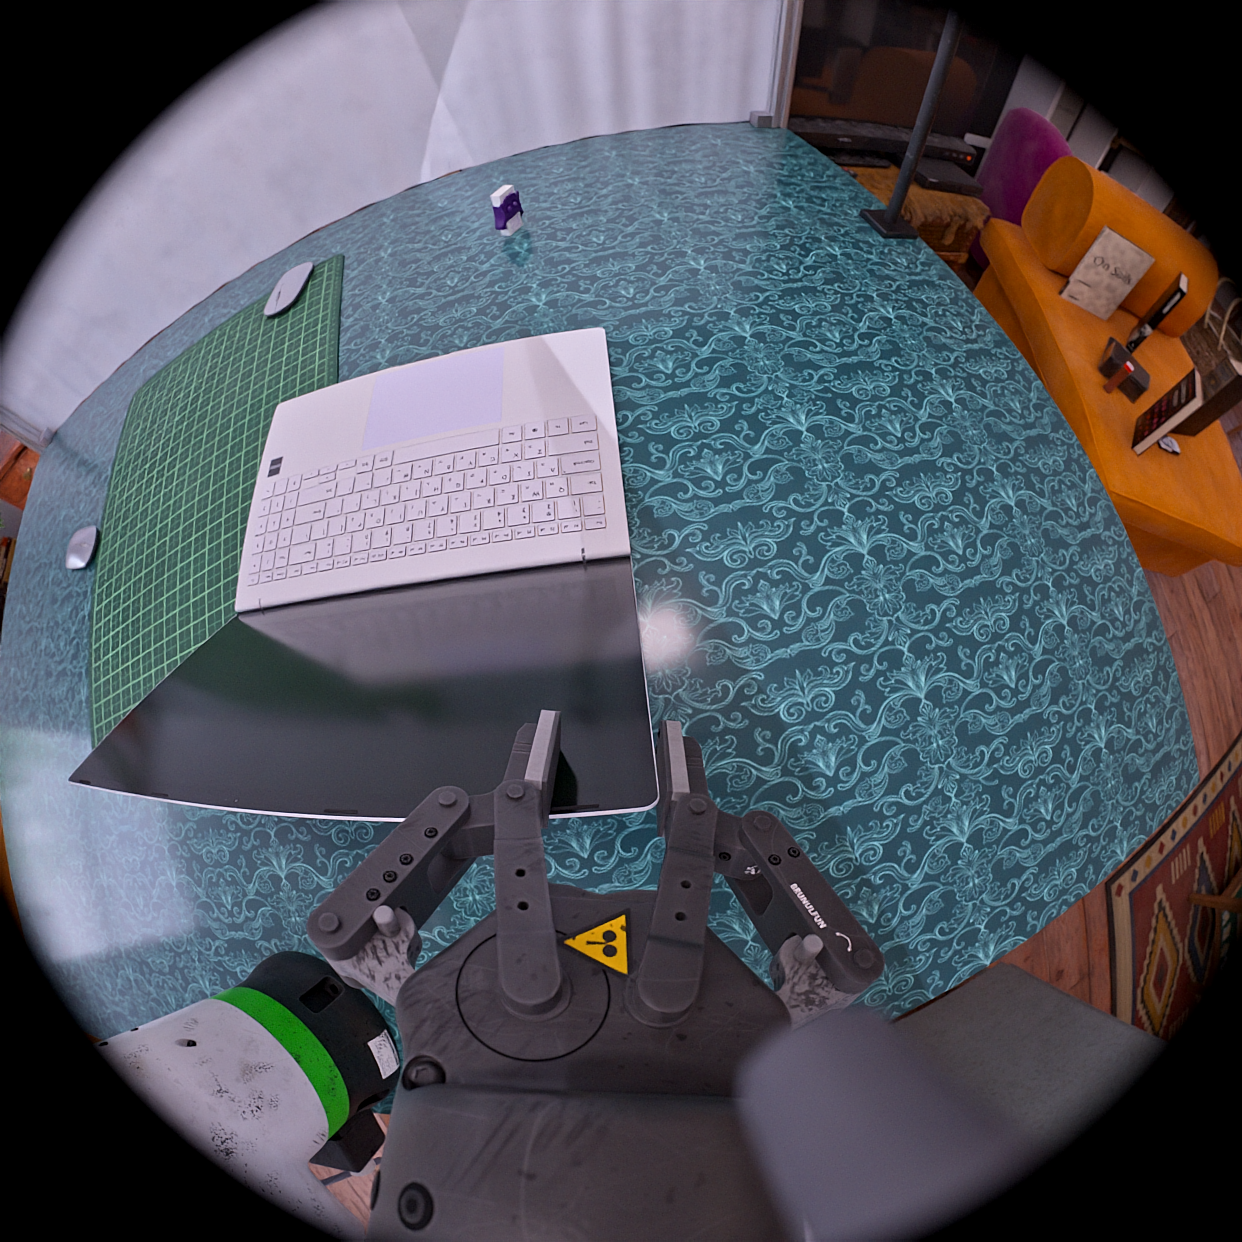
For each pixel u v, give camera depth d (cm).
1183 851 78.9
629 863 29.8
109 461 44.8
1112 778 28.0
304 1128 14.4
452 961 8.3
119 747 18.4
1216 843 76.4
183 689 24.0
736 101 51.4
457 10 28.1
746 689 32.3
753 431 37.4
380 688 22.6
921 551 34.1
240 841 30.8
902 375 38.6
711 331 40.6
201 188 35.7
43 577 41.0
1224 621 96.4
